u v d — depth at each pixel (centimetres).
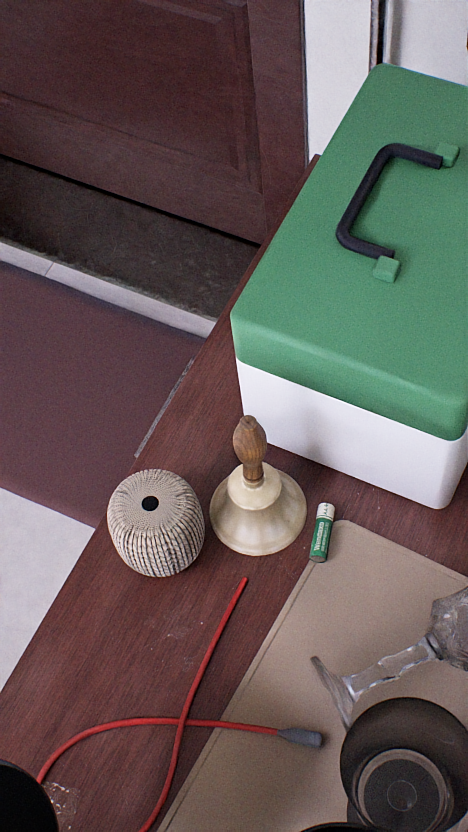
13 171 241.0
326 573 96.0
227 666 92.8
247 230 224.3
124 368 215.3
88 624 95.4
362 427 91.4
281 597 95.4
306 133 164.3
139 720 90.6
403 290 86.9
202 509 99.8
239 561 97.2
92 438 208.4
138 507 92.1
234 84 190.2
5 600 194.5
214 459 102.2
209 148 207.2
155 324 219.7
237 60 184.8
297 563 96.8
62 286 225.6
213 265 225.5
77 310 222.5
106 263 227.5
